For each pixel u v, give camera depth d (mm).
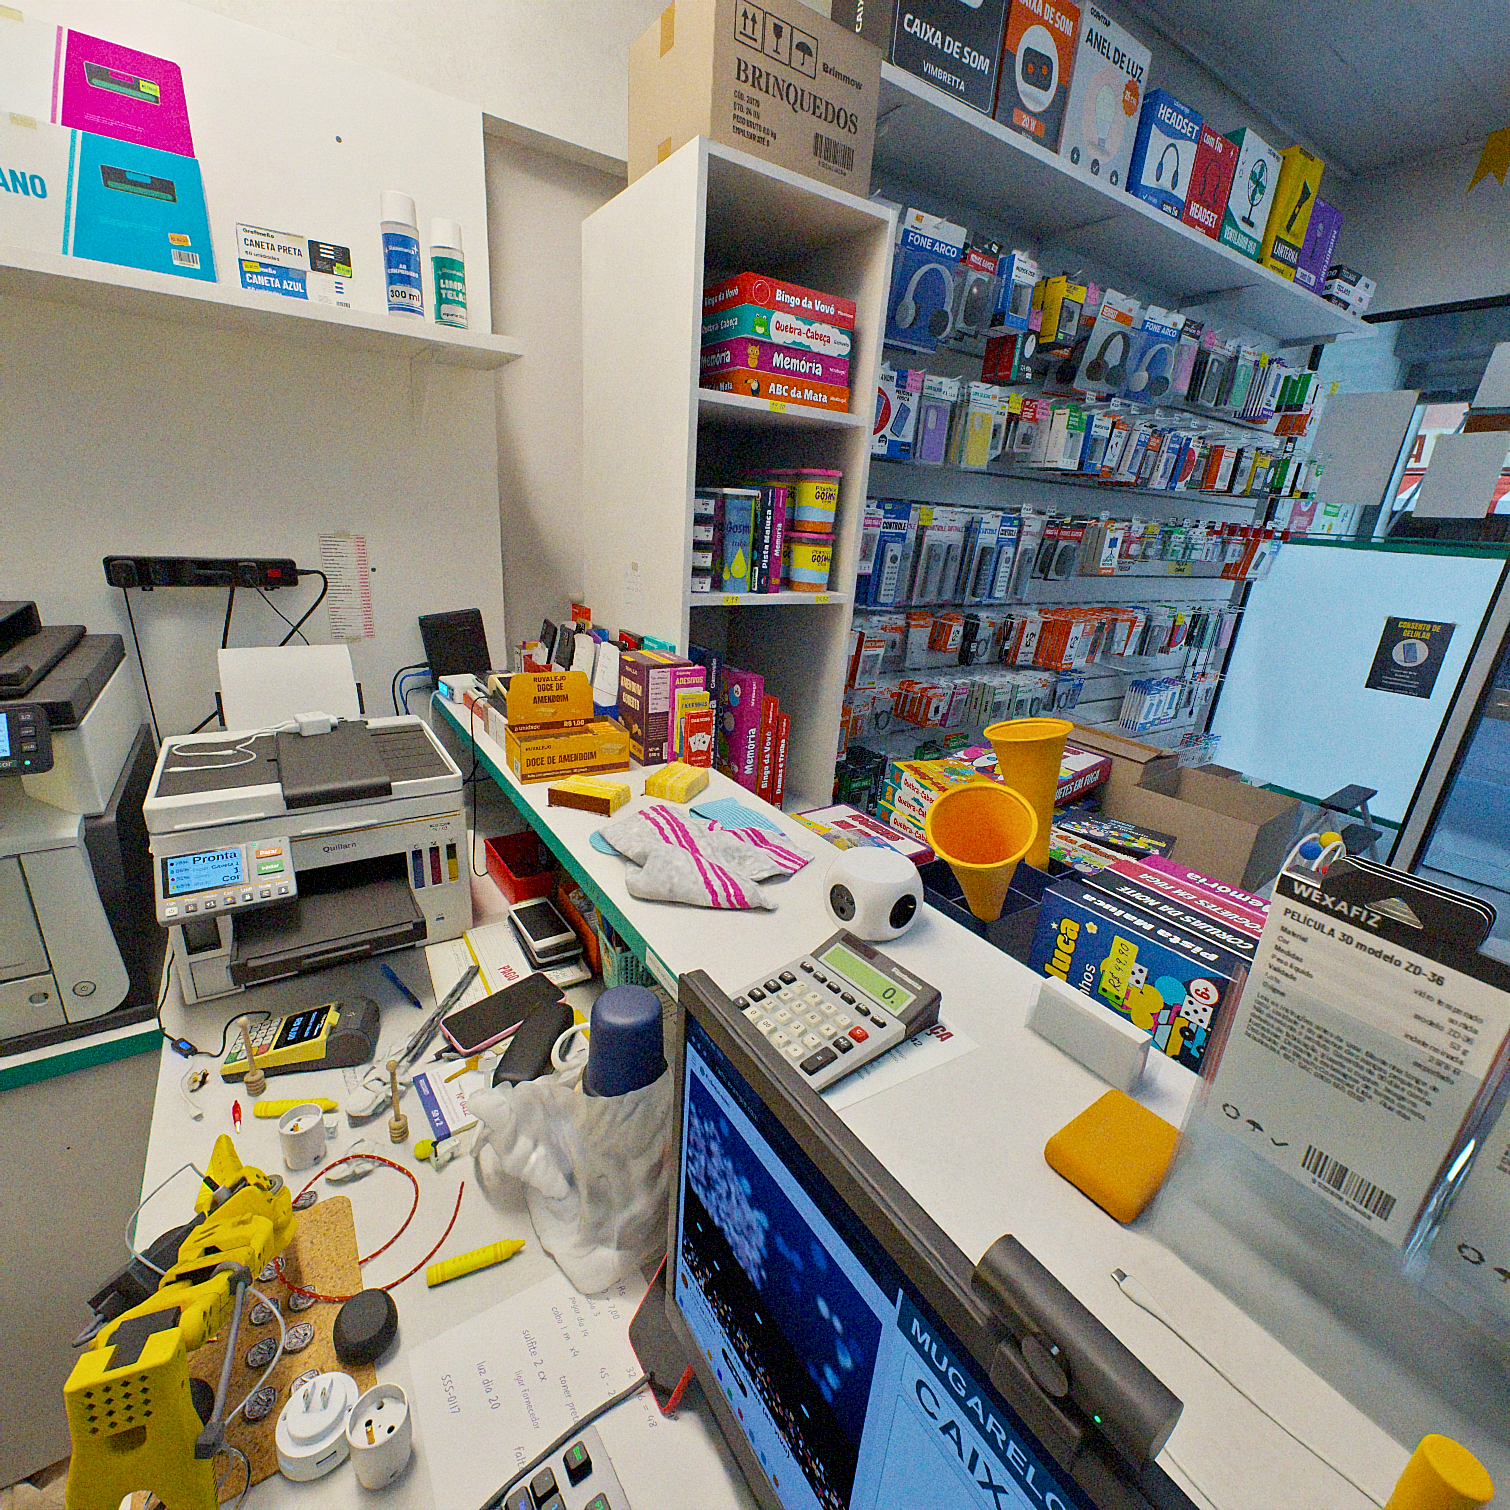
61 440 1181
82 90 998
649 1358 632
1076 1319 264
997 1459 299
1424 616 2802
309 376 1332
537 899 1267
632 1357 647
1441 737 2790
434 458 1484
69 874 905
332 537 1428
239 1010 1033
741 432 1667
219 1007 1036
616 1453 581
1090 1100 577
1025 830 914
